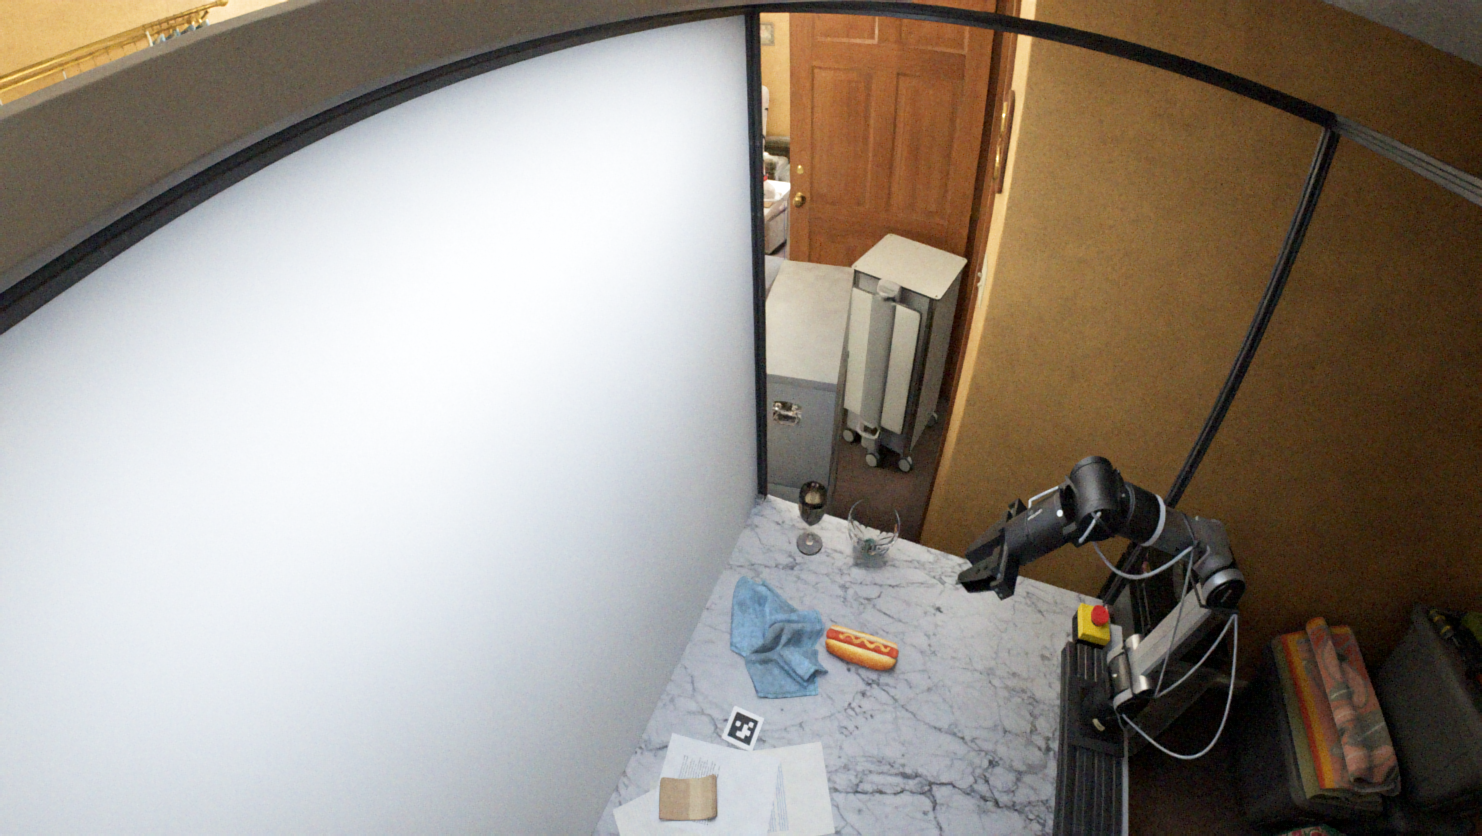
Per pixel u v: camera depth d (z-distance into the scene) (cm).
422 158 30.5
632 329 61.3
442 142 31.7
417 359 34.0
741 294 91.6
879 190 244.0
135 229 14.0
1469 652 70.0
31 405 11.3
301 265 24.1
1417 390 72.6
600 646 67.9
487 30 8.4
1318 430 93.5
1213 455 114.0
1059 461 139.7
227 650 21.8
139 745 16.1
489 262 38.8
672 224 64.7
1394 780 71.9
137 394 16.1
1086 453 134.1
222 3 115.8
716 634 102.1
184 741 18.8
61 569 12.8
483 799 47.7
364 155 26.4
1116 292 108.2
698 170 67.9
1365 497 91.9
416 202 31.0
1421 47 45.8
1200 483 120.0
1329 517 101.1
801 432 138.9
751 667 95.6
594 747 70.9
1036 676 88.9
